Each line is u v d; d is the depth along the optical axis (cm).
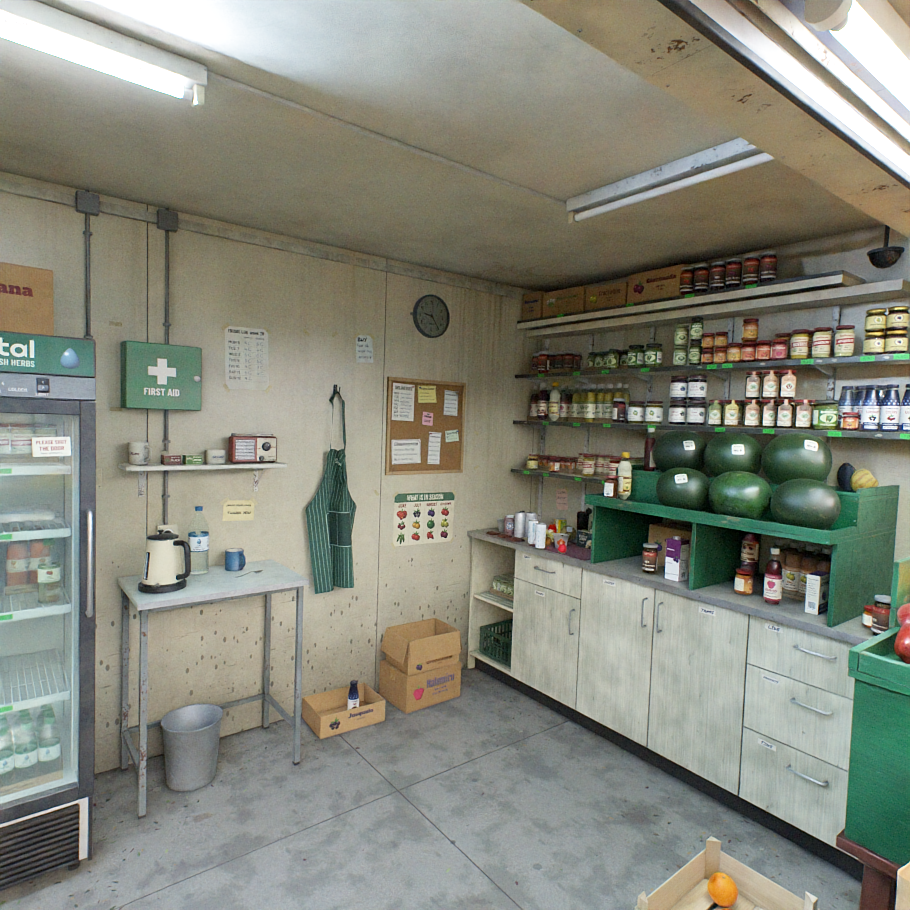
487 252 317.2
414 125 182.8
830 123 113.7
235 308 288.7
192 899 200.8
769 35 96.6
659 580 277.0
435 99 167.7
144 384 256.3
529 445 414.3
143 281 264.4
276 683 314.6
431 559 370.0
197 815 241.7
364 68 154.2
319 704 325.5
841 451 270.1
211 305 282.0
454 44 143.1
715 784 263.5
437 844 229.6
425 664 335.9
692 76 107.9
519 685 359.8
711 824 247.4
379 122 181.8
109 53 144.2
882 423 237.5
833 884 218.2
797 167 143.6
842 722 218.2
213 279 281.8
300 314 308.5
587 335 382.7
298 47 146.6
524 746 300.1
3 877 196.3
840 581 221.2
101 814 240.9
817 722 224.6
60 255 245.8
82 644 202.0
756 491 238.6
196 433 281.9
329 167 216.0
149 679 277.1
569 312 364.3
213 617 292.5
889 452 256.1
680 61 103.6
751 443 264.3
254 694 307.8
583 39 98.5
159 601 235.0
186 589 251.3
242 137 195.3
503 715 330.6
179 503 279.5
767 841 238.8
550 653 330.2
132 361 253.0
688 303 299.8
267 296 297.6
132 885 206.0
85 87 169.2
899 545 253.7
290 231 293.3
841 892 214.6
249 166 217.9
